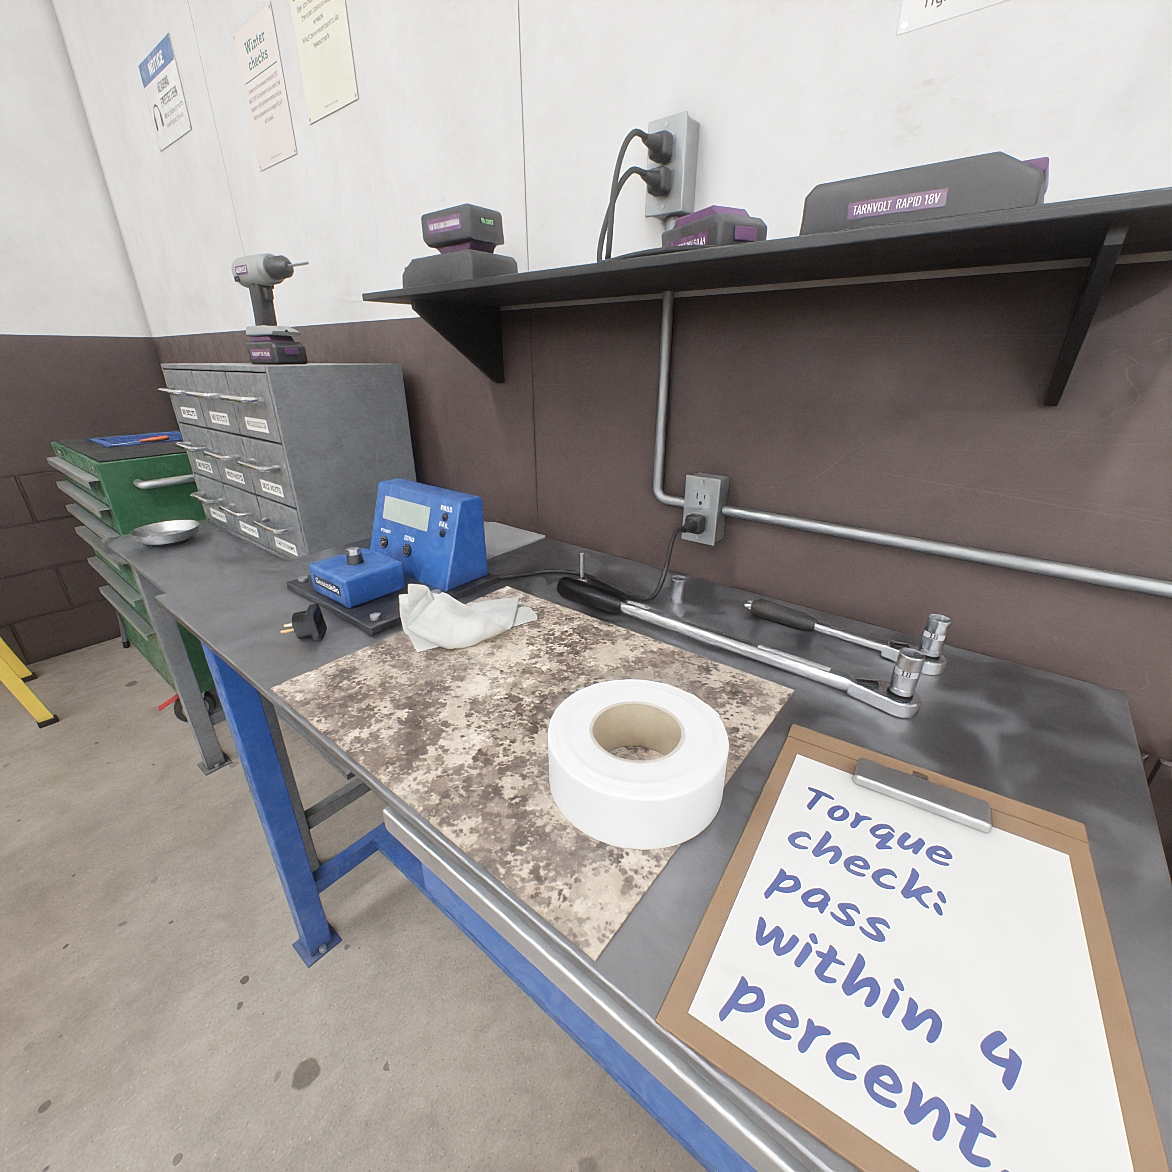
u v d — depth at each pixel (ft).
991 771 1.601
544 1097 3.174
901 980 1.055
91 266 7.158
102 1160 2.930
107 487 5.040
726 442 2.776
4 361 6.766
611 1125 3.058
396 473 4.241
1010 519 2.129
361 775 1.603
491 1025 3.516
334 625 2.482
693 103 2.379
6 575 7.251
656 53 2.410
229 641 2.345
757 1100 0.896
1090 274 1.470
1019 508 2.100
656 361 2.882
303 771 5.674
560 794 1.424
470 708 1.882
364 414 3.914
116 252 7.312
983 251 1.666
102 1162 2.923
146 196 6.390
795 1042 0.960
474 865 1.310
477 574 2.870
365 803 5.266
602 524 3.484
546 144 2.891
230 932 4.089
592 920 1.174
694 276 2.174
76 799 5.324
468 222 2.669
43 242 6.774
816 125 2.126
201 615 2.582
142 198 6.482
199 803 5.272
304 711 1.868
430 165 3.452
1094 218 1.266
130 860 4.677
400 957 3.916
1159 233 1.425
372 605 2.590
